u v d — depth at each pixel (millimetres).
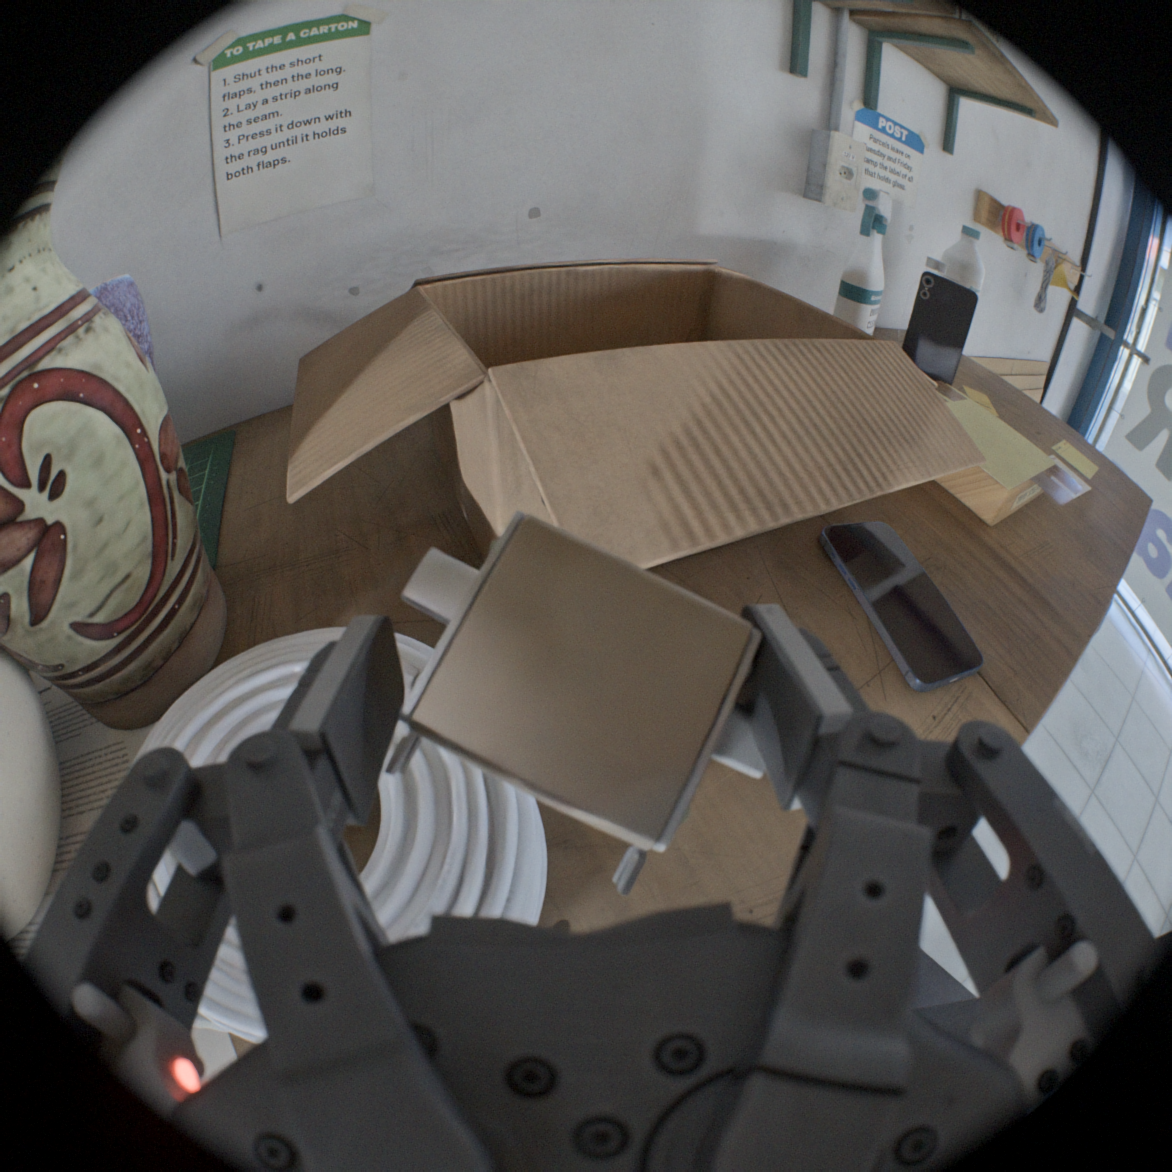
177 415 398
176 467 192
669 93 387
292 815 52
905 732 65
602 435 178
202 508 334
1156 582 1320
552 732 85
